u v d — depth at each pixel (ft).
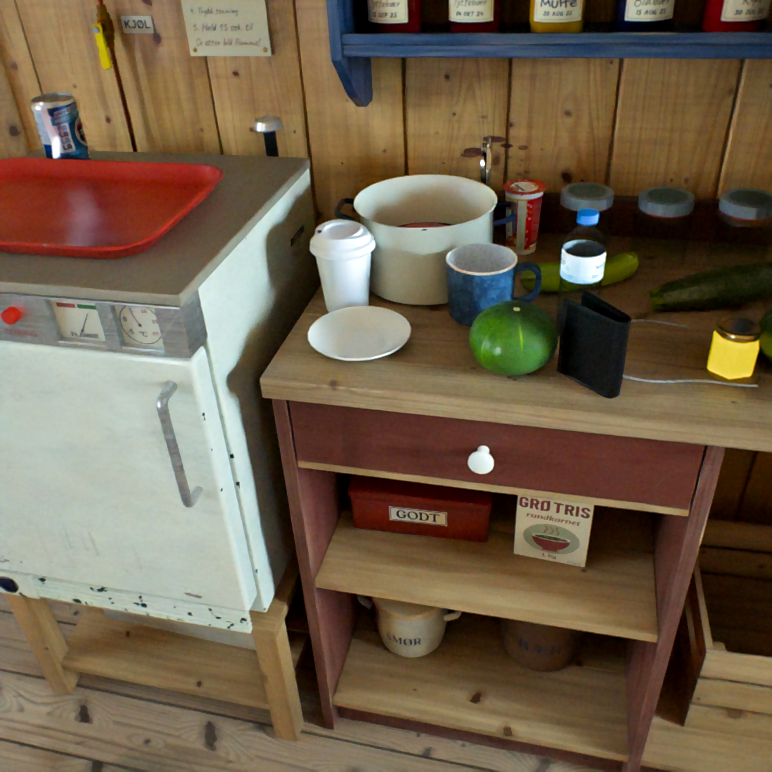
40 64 4.657
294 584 4.507
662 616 3.736
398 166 4.505
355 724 5.023
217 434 3.419
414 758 4.817
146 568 4.006
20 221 3.623
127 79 4.581
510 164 4.332
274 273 3.895
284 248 3.997
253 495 3.912
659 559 4.006
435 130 4.322
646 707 4.107
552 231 4.429
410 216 4.221
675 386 3.154
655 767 4.420
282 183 3.899
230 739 4.978
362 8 3.923
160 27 4.355
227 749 4.923
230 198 3.760
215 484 3.506
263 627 4.255
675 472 3.184
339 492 4.512
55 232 3.493
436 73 4.145
